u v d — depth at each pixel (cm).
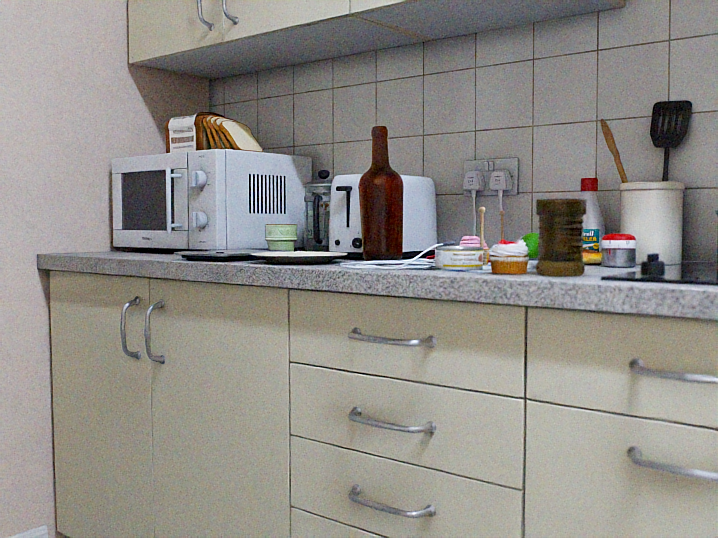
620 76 160.9
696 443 99.9
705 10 149.6
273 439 150.3
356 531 137.8
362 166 205.9
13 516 198.0
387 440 132.4
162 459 173.6
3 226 193.4
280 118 224.5
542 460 114.0
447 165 189.0
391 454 132.0
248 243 194.0
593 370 108.4
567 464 111.5
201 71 229.9
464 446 122.5
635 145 159.6
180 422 168.8
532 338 114.1
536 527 115.1
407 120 195.9
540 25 171.8
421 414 127.6
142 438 178.2
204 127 207.9
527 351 114.8
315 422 142.9
